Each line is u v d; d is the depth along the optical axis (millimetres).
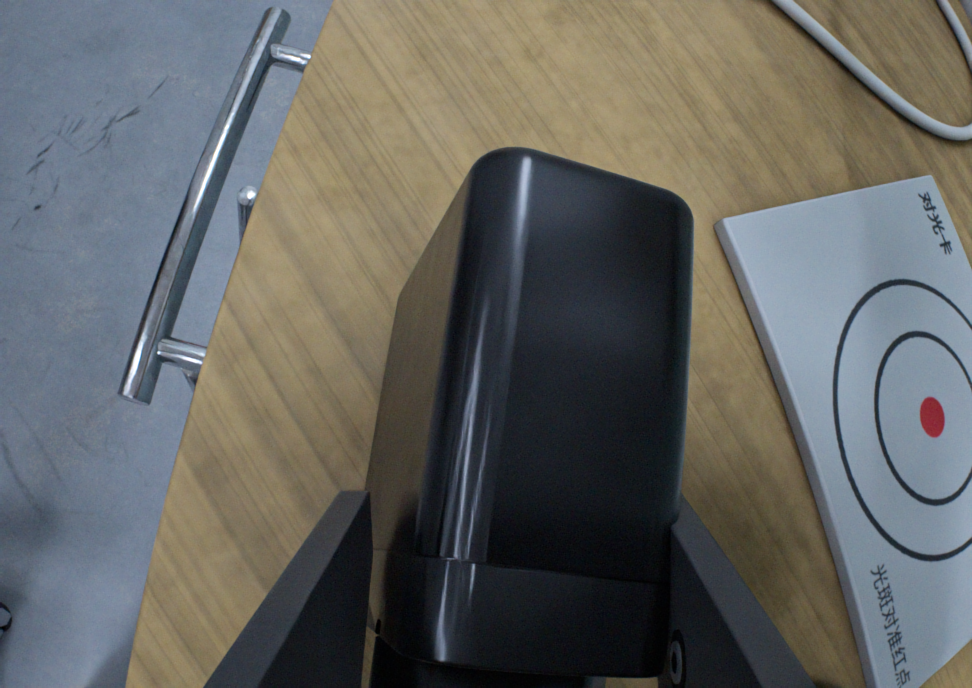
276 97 969
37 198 837
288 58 270
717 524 168
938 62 253
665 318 95
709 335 180
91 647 726
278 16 271
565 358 89
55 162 856
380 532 110
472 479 82
